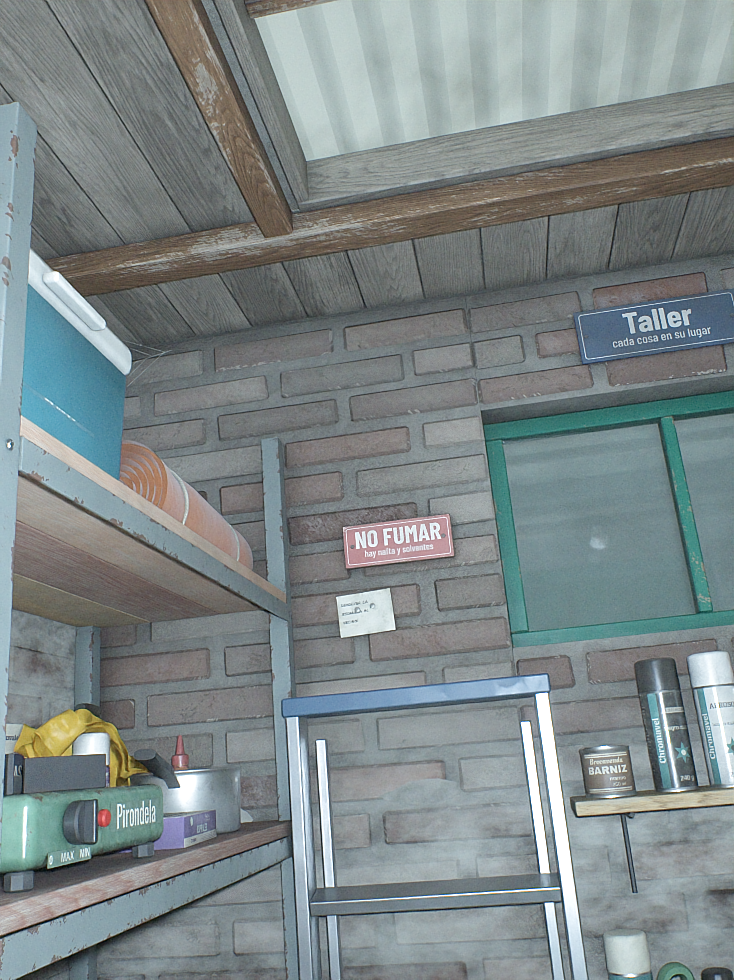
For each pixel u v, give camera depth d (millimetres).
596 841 1361
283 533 1549
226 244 1400
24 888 672
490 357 1636
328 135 1368
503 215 1375
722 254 1656
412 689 1341
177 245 1417
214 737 1519
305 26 1161
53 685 1477
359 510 1592
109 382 1077
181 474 1679
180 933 1425
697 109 1292
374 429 1641
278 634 1490
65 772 883
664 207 1464
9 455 684
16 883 671
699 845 1328
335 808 1447
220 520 1378
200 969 1408
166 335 1748
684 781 1263
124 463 1151
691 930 1300
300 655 1530
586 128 1316
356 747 1467
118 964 1433
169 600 1393
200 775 1184
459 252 1547
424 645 1496
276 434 1675
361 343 1693
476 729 1440
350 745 1470
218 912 1430
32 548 1033
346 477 1622
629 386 1576
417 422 1630
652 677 1316
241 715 1518
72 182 1282
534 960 1320
